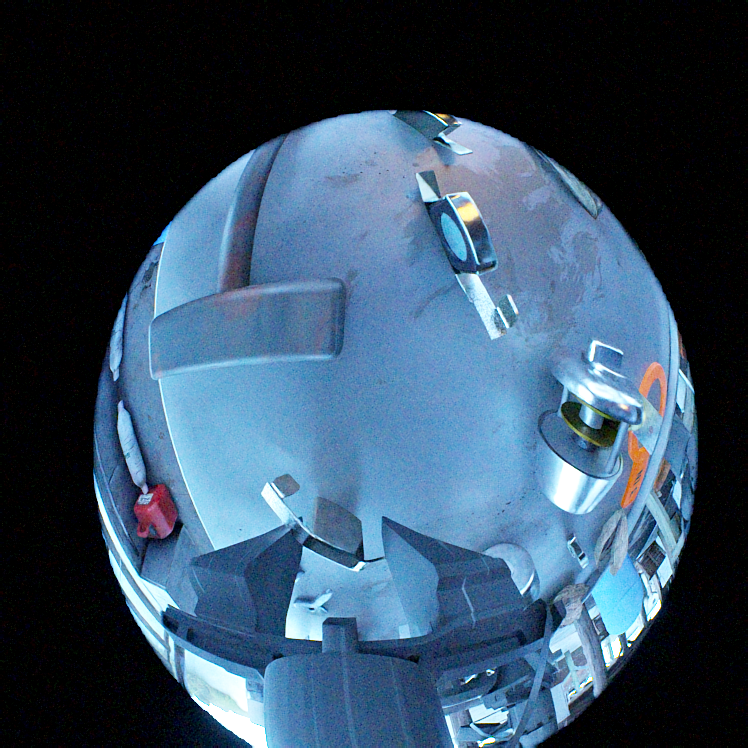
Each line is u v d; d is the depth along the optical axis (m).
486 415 0.143
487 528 0.188
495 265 0.081
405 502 0.163
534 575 0.159
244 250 0.071
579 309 0.118
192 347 0.076
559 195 0.079
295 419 0.128
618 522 0.234
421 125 0.052
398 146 0.067
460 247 0.086
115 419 0.688
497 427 0.148
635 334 0.129
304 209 0.081
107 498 0.541
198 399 0.112
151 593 0.788
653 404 0.168
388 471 0.150
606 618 1.306
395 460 0.148
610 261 0.100
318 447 0.137
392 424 0.137
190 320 0.071
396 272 0.103
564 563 0.254
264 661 0.071
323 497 0.152
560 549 0.233
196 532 1.179
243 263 0.074
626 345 0.133
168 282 0.075
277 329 0.082
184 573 1.023
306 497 0.150
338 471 0.145
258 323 0.079
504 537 0.198
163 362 0.074
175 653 1.652
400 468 0.151
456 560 0.091
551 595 0.297
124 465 0.795
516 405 0.143
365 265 0.100
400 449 0.145
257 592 0.083
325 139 0.058
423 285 0.107
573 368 0.097
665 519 0.950
